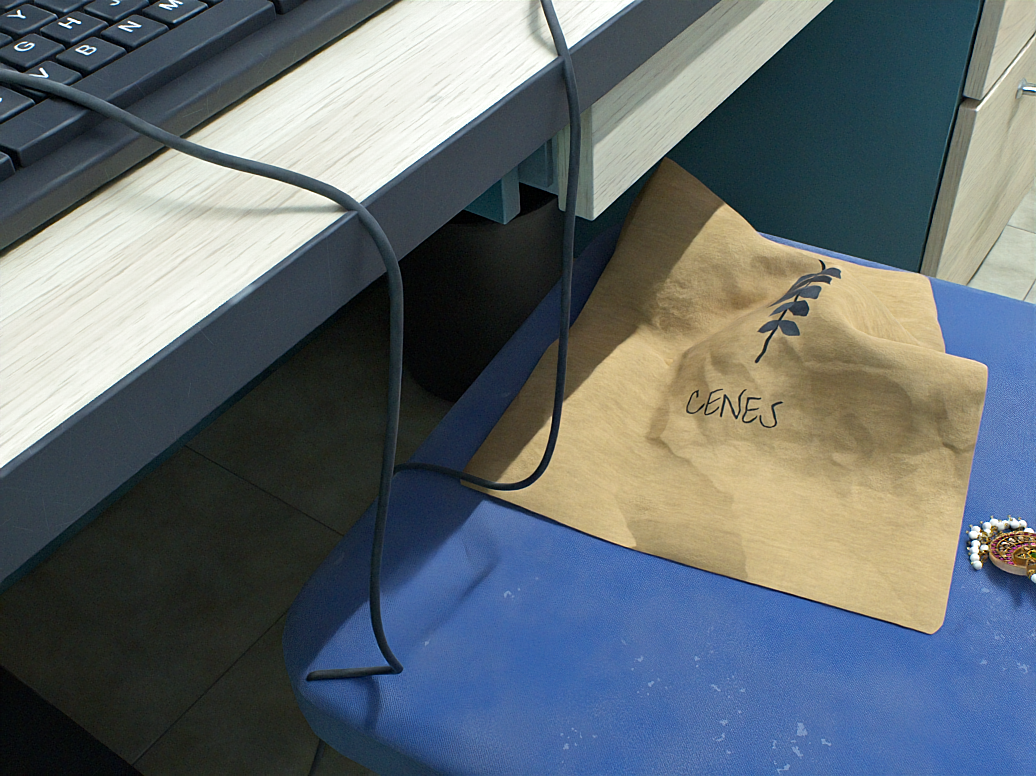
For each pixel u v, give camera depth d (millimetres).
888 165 1113
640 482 607
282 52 389
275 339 323
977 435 580
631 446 625
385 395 1376
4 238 322
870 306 626
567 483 598
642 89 470
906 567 555
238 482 1283
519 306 1247
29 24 386
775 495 593
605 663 530
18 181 331
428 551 586
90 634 1141
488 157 378
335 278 335
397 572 578
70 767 636
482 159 376
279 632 1130
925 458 586
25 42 376
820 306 606
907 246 1154
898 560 559
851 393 593
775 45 572
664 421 633
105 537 1233
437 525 599
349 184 343
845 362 589
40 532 276
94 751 643
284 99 384
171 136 332
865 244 1183
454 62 397
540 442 616
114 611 1160
